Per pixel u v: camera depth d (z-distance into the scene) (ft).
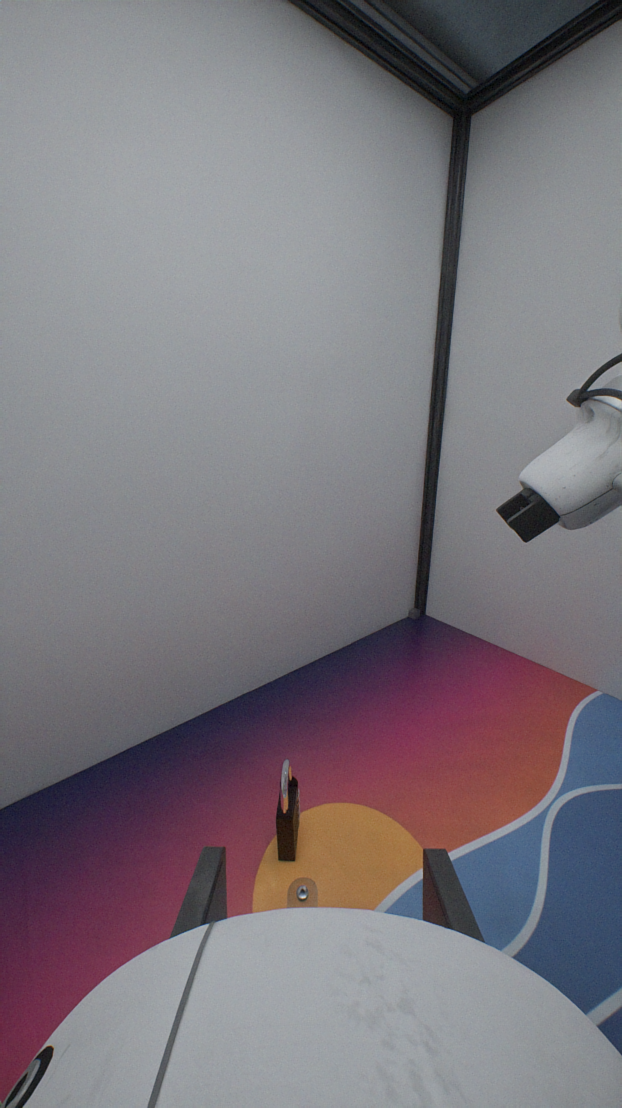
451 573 2.635
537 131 1.754
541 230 1.823
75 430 1.335
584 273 1.733
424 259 2.084
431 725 1.859
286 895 1.210
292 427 1.855
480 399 2.222
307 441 1.929
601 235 1.661
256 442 1.761
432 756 1.690
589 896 1.190
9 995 1.012
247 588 1.938
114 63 1.159
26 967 1.063
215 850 0.243
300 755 1.711
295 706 2.003
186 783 1.592
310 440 1.938
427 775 1.602
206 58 1.289
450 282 2.155
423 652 2.433
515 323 1.995
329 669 2.290
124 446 1.439
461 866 1.277
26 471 1.282
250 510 1.833
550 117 1.708
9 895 1.227
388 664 2.323
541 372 1.951
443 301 2.215
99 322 1.298
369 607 2.568
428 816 1.438
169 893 1.222
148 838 1.385
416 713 1.936
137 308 1.353
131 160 1.240
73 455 1.350
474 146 1.965
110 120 1.186
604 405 0.750
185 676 1.852
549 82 1.685
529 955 1.064
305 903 1.189
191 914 0.201
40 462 1.299
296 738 1.802
